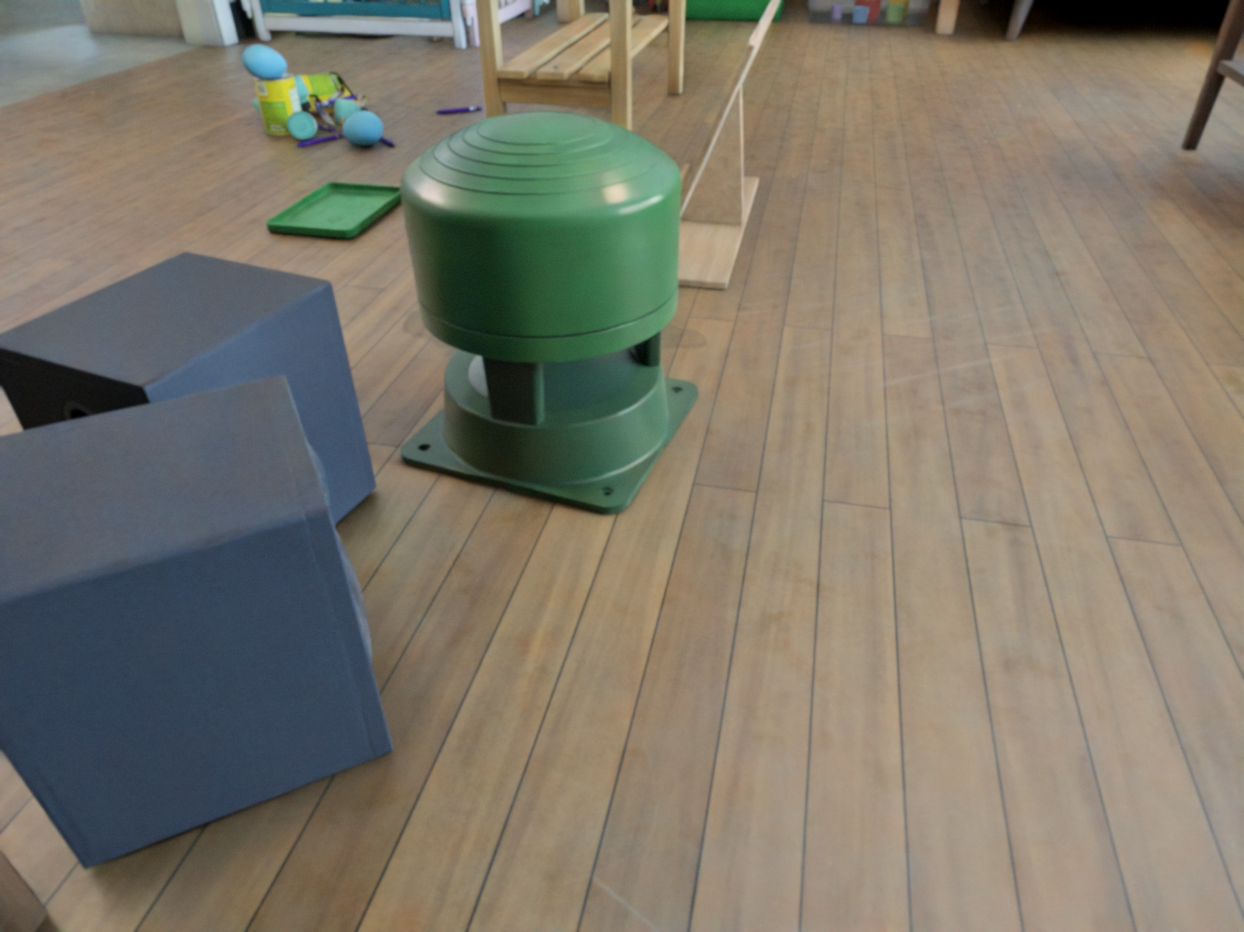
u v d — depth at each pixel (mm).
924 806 509
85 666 410
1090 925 453
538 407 720
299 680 473
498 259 631
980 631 622
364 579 671
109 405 546
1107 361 943
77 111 1874
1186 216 1303
